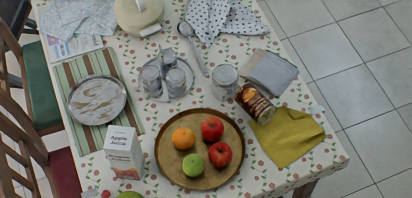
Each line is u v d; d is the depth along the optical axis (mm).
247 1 1777
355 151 2299
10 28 2159
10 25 2164
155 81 1547
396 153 2289
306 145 1478
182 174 1440
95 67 1640
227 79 1489
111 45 1689
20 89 2516
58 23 1726
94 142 1498
